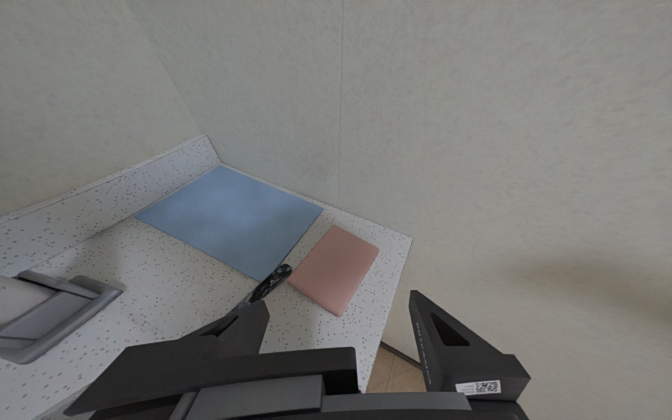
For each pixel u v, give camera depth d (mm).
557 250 272
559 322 360
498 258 318
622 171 200
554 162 211
